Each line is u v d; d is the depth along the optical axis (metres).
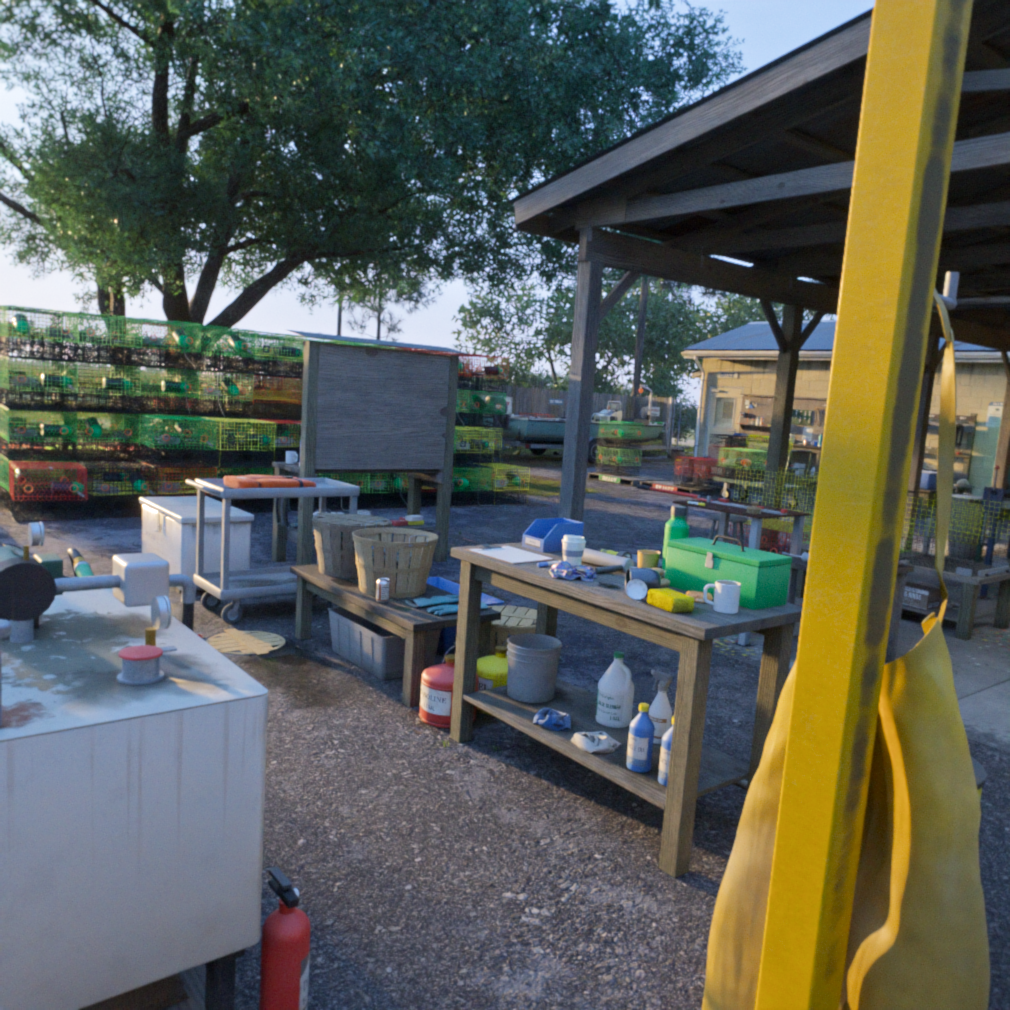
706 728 3.983
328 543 4.681
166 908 1.655
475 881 2.605
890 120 0.735
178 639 2.026
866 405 0.760
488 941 2.324
